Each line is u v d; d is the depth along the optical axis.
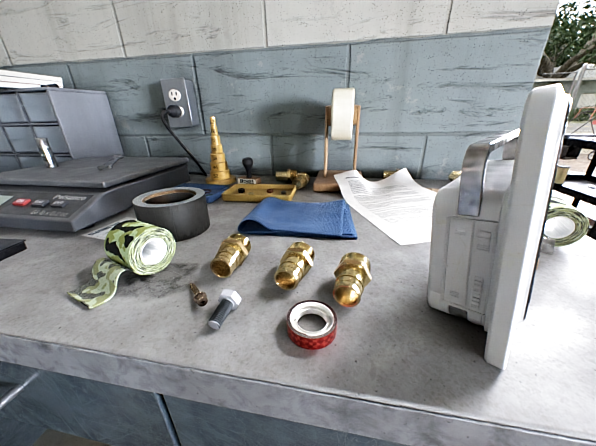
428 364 0.181
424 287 0.260
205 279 0.280
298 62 0.613
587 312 0.224
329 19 0.568
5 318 0.232
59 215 0.389
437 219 0.189
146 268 0.280
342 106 0.512
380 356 0.188
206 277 0.283
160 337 0.208
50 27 0.692
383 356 0.188
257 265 0.304
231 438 0.239
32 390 0.281
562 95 0.124
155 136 0.763
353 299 0.234
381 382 0.170
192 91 0.677
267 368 0.181
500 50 0.533
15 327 0.221
